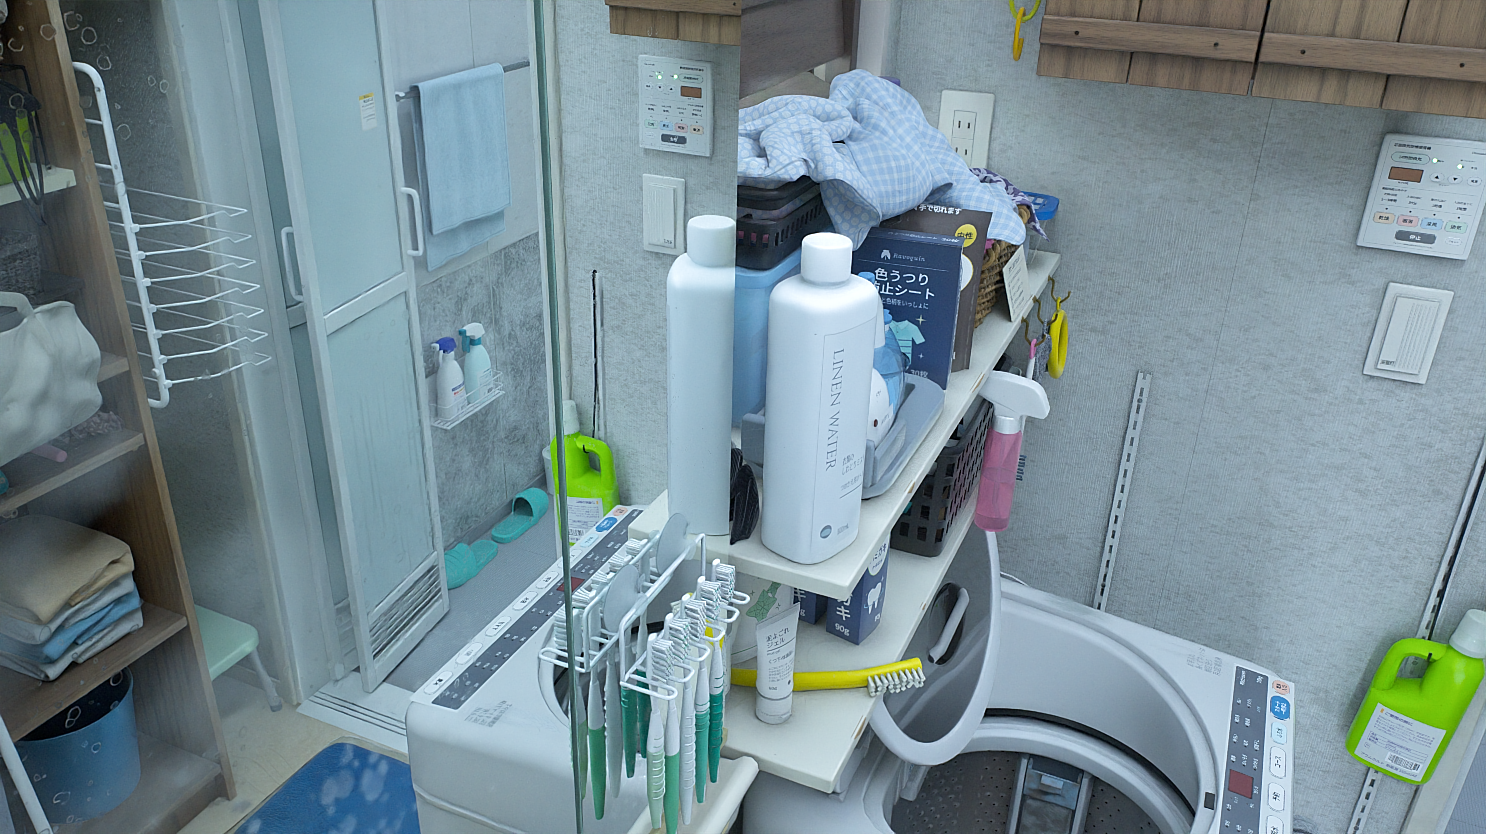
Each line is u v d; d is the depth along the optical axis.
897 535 1.199
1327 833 1.719
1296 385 1.480
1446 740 1.503
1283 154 1.380
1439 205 1.324
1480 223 1.325
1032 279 1.422
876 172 1.033
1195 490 1.592
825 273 0.771
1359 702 1.616
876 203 0.982
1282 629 1.620
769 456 0.834
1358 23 1.157
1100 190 1.484
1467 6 1.114
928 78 1.517
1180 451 1.578
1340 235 1.390
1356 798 1.677
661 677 0.690
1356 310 1.416
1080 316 1.561
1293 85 1.202
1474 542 1.467
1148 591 1.682
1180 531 1.624
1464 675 1.460
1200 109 1.398
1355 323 1.422
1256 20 1.192
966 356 1.168
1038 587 1.754
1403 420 1.444
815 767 0.924
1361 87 1.178
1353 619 1.572
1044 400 1.204
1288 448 1.517
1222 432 1.544
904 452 0.972
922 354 1.119
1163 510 1.622
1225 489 1.574
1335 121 1.344
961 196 1.132
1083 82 1.441
